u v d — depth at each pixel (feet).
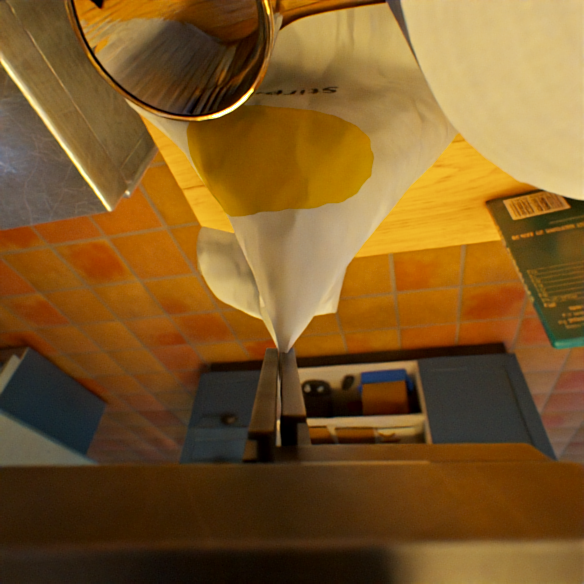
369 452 0.229
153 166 4.631
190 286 6.210
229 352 7.609
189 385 8.778
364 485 0.171
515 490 0.168
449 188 1.189
